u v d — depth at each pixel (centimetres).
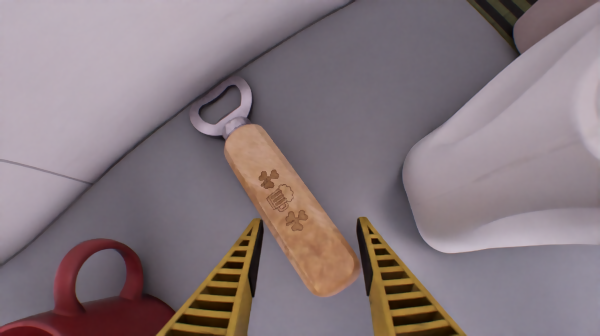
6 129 12.9
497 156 7.6
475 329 16.2
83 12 11.0
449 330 9.1
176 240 20.3
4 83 11.1
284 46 22.2
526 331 15.6
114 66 15.1
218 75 21.9
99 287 20.4
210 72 21.1
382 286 11.5
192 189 20.9
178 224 20.5
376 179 19.3
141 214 21.1
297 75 21.5
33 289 21.3
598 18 7.5
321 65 21.4
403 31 21.2
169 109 21.8
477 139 8.8
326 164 20.0
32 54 10.9
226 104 21.8
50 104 13.8
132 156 22.2
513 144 6.9
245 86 21.2
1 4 9.1
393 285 11.5
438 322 9.3
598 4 7.7
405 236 18.3
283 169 17.0
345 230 19.0
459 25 20.7
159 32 15.2
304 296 18.5
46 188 18.9
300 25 22.2
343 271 14.3
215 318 10.4
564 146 5.3
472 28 20.5
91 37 12.4
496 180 7.8
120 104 17.9
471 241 12.7
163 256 20.2
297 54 21.9
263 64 22.1
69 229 21.9
